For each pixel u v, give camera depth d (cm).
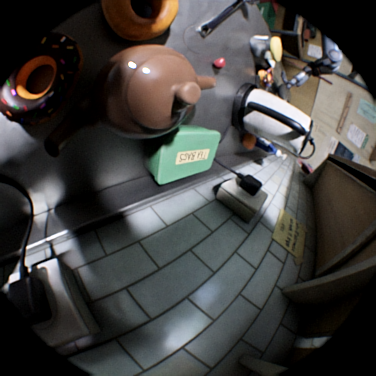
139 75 6.6
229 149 43.4
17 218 8.3
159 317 9.2
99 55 7.4
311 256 17.3
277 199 32.5
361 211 8.1
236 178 27.8
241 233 21.1
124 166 21.5
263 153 64.5
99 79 6.7
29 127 6.4
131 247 15.7
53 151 5.9
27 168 8.3
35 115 5.0
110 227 17.1
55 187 13.3
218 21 9.1
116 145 18.2
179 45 12.1
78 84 8.4
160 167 19.4
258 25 12.3
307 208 33.1
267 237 21.0
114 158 19.2
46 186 11.9
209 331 8.2
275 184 40.0
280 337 5.8
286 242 20.2
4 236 5.5
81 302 6.7
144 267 13.9
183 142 19.2
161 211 21.8
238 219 23.7
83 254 12.4
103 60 8.3
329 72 11.9
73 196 16.6
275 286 13.0
